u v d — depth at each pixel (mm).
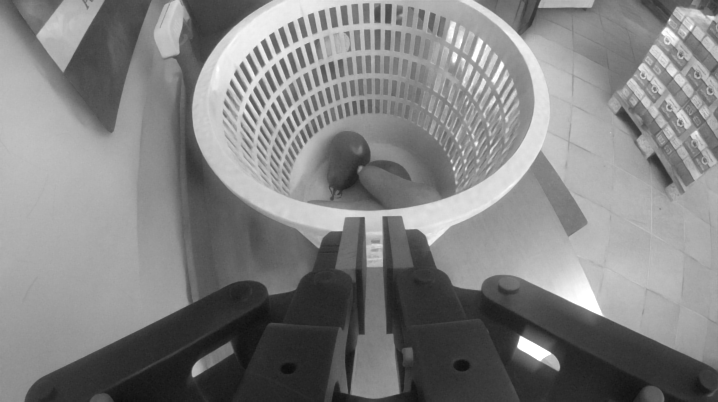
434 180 490
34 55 154
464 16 288
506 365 63
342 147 447
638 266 1226
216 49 263
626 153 1522
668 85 1168
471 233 454
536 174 1152
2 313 95
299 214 185
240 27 276
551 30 2047
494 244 444
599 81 1792
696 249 1207
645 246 1266
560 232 443
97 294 192
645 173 1454
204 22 743
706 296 1073
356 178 468
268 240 466
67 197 187
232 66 278
